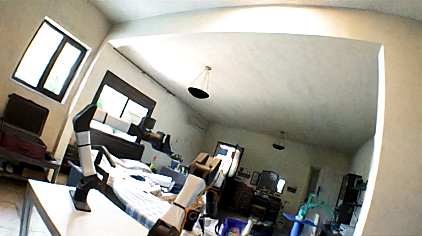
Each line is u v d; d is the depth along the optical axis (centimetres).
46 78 231.6
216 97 494.5
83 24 253.9
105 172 131.3
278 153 652.2
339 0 135.1
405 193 80.5
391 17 117.1
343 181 442.6
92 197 85.8
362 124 332.5
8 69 173.1
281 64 263.0
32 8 179.6
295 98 345.0
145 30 242.9
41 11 192.4
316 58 220.9
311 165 592.8
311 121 420.3
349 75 222.1
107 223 67.6
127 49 386.1
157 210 105.2
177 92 568.4
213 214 86.4
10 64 174.2
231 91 423.2
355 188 339.8
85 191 73.9
